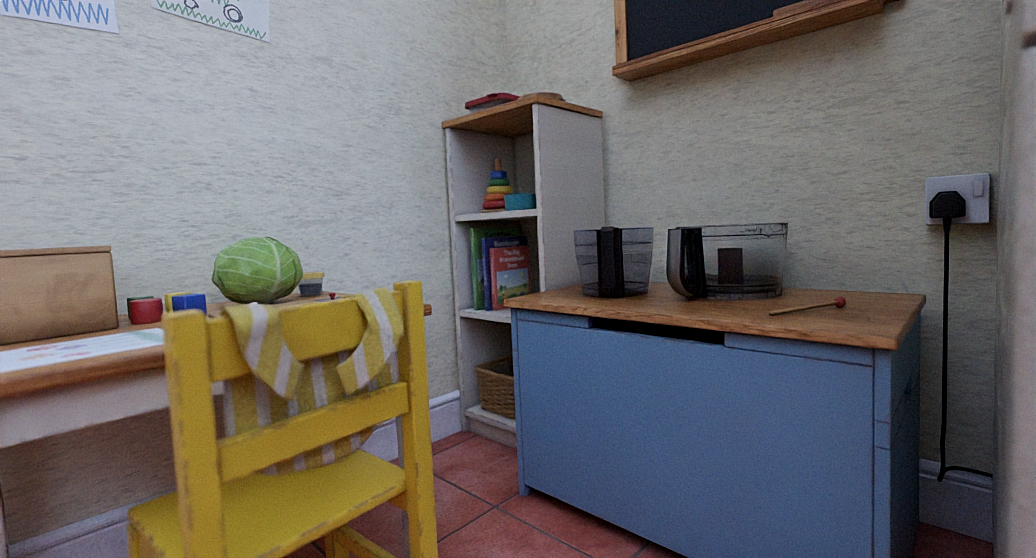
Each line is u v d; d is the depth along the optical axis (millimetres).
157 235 936
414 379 631
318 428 537
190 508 439
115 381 553
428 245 1394
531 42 1541
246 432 490
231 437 479
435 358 1417
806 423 684
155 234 934
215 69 1003
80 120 854
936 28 884
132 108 906
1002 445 505
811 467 684
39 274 661
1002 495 488
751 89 1107
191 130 974
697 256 940
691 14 1173
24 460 809
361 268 1245
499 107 1239
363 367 554
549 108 1195
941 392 920
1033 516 361
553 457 1021
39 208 818
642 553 889
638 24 1270
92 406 538
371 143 1261
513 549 915
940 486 920
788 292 983
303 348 524
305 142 1138
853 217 993
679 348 807
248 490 648
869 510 641
